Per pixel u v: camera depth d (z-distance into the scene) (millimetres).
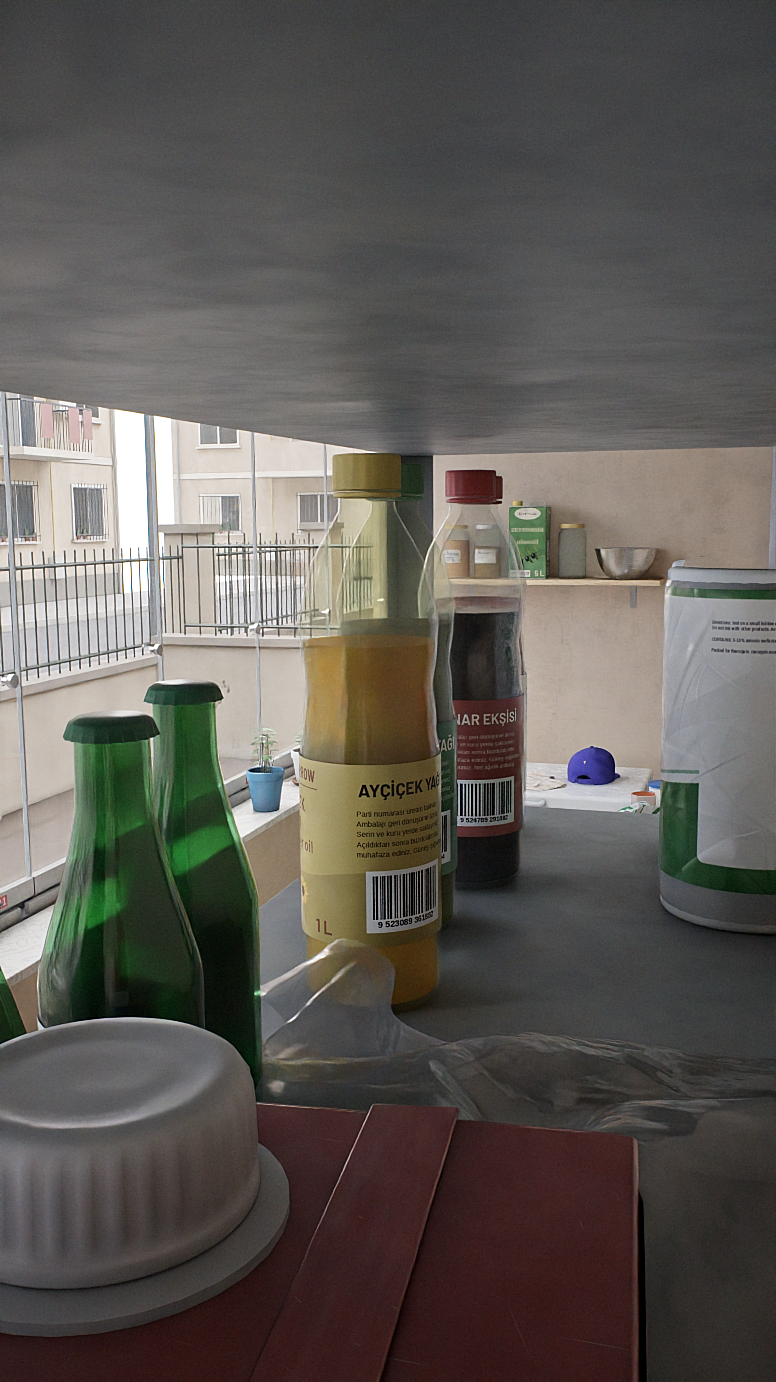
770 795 742
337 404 601
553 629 5020
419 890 636
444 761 748
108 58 151
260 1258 99
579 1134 119
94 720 414
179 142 185
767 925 756
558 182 208
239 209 224
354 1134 119
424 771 630
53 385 508
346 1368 85
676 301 324
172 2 135
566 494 4928
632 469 4837
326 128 179
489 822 848
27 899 2786
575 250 261
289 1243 101
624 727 4991
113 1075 104
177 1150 95
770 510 4707
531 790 4510
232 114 172
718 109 172
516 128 179
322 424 725
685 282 298
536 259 270
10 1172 92
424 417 682
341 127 178
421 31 144
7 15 138
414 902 635
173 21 140
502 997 665
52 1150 92
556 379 502
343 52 150
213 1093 100
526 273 285
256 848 3730
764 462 4689
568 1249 100
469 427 760
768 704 735
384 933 630
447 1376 86
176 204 220
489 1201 107
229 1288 96
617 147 189
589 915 801
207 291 304
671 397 583
